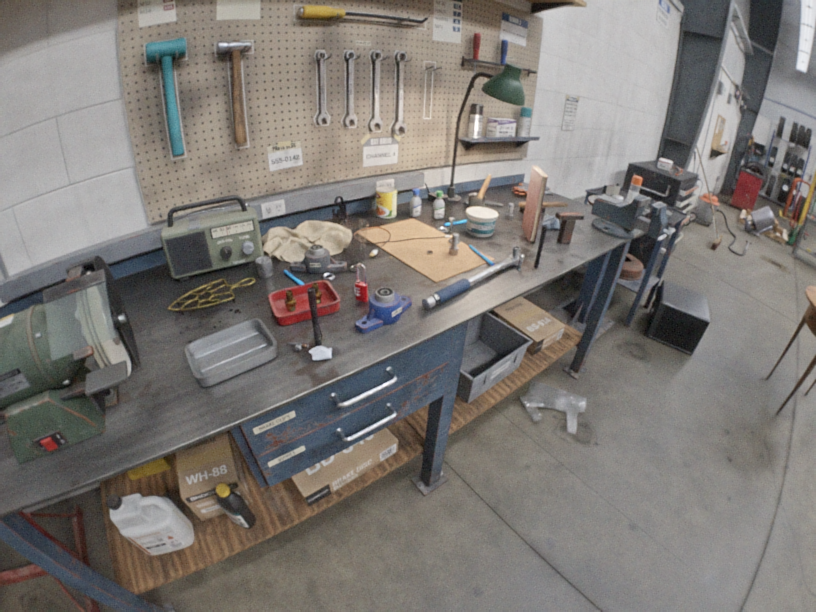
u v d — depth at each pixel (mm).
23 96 532
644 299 2662
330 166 1231
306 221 1169
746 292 2887
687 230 4295
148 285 903
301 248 1053
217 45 794
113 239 879
